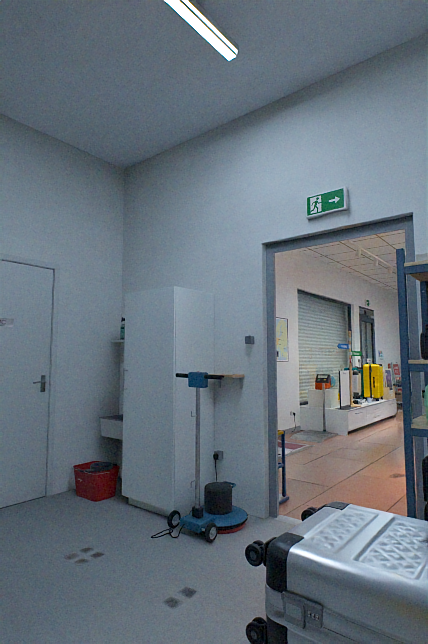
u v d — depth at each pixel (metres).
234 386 3.431
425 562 0.882
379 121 2.821
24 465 3.539
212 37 2.603
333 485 4.000
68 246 3.992
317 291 8.022
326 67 2.991
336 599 0.851
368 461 4.942
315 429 6.960
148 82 3.153
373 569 0.848
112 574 2.342
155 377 3.305
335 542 0.974
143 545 2.707
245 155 3.530
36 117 3.610
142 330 3.444
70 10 2.503
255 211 3.423
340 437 6.463
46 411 3.722
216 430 3.518
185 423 3.252
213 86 3.199
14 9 2.496
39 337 3.711
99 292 4.241
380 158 2.799
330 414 6.813
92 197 4.242
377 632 0.794
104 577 2.309
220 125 3.732
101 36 2.704
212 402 3.527
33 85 3.189
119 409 4.349
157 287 4.111
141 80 3.131
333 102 3.047
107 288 4.322
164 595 2.134
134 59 2.912
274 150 3.346
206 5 2.467
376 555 0.909
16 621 1.921
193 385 2.953
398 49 2.774
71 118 3.625
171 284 3.989
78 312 4.035
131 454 3.421
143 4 2.460
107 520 3.127
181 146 4.037
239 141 3.583
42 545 2.706
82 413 4.005
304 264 7.646
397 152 2.730
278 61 2.931
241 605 2.047
